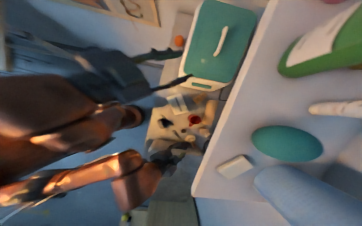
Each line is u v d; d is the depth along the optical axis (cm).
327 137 17.9
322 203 11.8
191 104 62.4
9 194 26.0
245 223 32.8
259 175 18.7
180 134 67.3
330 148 18.5
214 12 33.9
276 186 15.8
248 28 35.8
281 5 12.3
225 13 34.1
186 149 57.0
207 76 39.3
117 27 70.5
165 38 73.4
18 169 32.6
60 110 10.0
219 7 33.7
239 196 20.5
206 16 34.0
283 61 13.2
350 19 8.4
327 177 19.9
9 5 67.3
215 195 20.0
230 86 60.8
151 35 72.7
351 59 9.0
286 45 13.5
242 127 16.4
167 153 29.8
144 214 103.8
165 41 76.9
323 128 17.3
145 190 17.3
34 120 8.7
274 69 14.2
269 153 12.3
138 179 17.6
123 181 16.8
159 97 60.1
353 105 12.1
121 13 56.3
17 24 89.2
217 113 64.9
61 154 45.5
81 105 11.3
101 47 105.7
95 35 85.2
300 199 13.1
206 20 34.3
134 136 157.7
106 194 184.6
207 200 57.3
